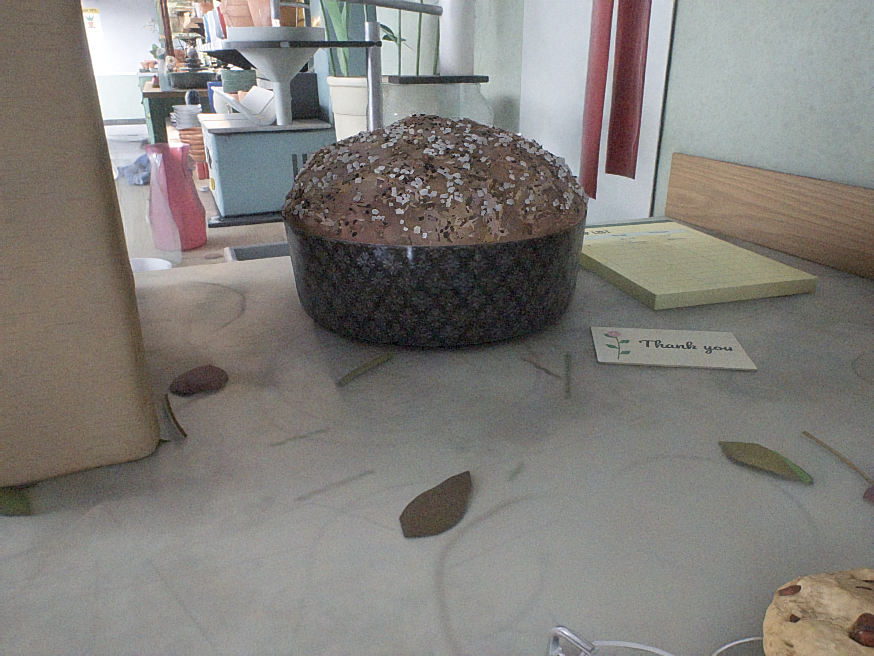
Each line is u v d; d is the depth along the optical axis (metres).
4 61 0.234
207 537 0.255
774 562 0.240
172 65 4.378
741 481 0.286
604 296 0.504
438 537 0.254
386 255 0.382
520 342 0.425
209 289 0.524
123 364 0.285
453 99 1.261
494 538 0.253
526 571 0.237
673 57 0.717
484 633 0.212
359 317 0.409
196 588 0.230
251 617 0.218
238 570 0.238
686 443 0.314
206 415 0.341
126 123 11.139
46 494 0.280
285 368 0.391
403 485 0.285
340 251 0.393
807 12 0.563
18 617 0.219
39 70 0.238
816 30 0.558
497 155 0.410
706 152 0.692
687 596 0.226
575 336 0.433
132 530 0.258
